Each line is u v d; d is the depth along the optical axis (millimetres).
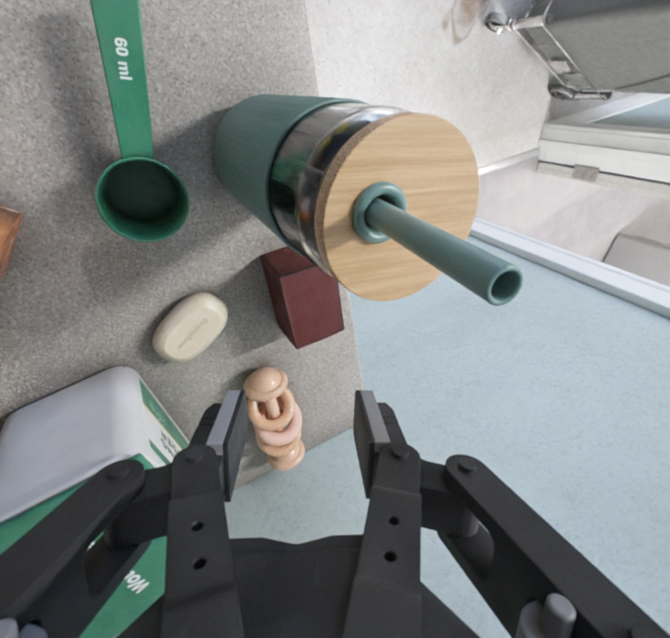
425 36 1228
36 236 256
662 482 396
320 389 448
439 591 348
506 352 582
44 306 277
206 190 291
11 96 220
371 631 60
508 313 656
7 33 208
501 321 642
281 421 390
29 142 233
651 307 607
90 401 284
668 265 2081
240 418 140
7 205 242
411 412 517
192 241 304
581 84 1409
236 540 86
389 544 78
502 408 500
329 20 1083
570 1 1110
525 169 1706
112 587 95
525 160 1681
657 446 428
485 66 1377
